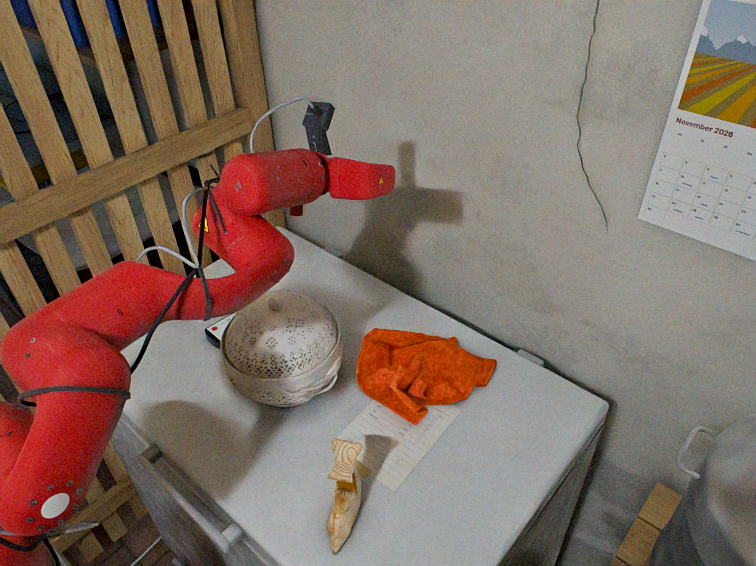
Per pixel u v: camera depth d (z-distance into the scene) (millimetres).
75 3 1256
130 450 1350
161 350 1263
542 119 1040
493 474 1020
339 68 1304
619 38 885
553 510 1122
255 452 1065
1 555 618
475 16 1020
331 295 1386
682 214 946
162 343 1279
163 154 1357
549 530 1194
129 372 602
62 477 568
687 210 937
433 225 1363
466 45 1060
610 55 904
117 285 647
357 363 1177
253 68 1447
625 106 926
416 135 1258
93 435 581
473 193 1233
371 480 1017
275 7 1339
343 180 816
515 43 995
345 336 1282
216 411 1137
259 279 721
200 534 1291
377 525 955
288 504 986
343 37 1249
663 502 1230
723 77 812
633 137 944
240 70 1433
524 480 1010
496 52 1028
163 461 1160
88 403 566
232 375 1070
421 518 962
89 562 1790
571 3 902
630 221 1018
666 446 1226
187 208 1503
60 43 1124
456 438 1077
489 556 912
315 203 1618
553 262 1183
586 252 1115
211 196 737
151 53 1266
